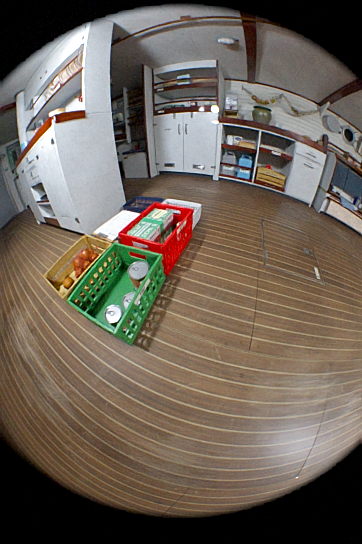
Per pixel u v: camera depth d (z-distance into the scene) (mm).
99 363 433
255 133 1539
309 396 268
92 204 886
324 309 540
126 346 497
